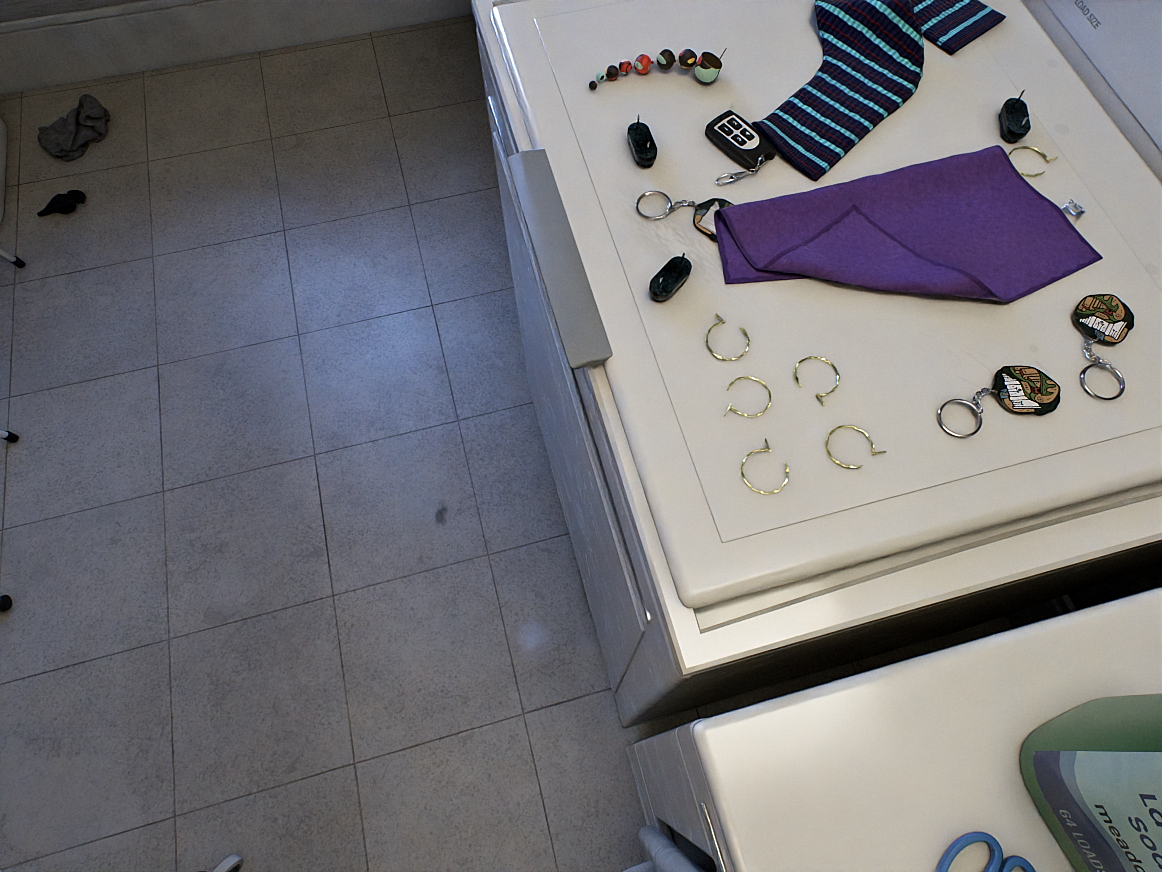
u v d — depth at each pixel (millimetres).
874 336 559
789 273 581
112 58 1927
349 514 1472
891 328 562
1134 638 481
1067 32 695
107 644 1369
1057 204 612
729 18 704
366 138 1884
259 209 1789
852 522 500
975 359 551
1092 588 1184
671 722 1313
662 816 850
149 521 1465
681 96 662
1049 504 509
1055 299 573
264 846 1235
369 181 1826
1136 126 649
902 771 448
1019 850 432
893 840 433
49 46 1863
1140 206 612
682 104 658
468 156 1860
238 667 1351
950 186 614
